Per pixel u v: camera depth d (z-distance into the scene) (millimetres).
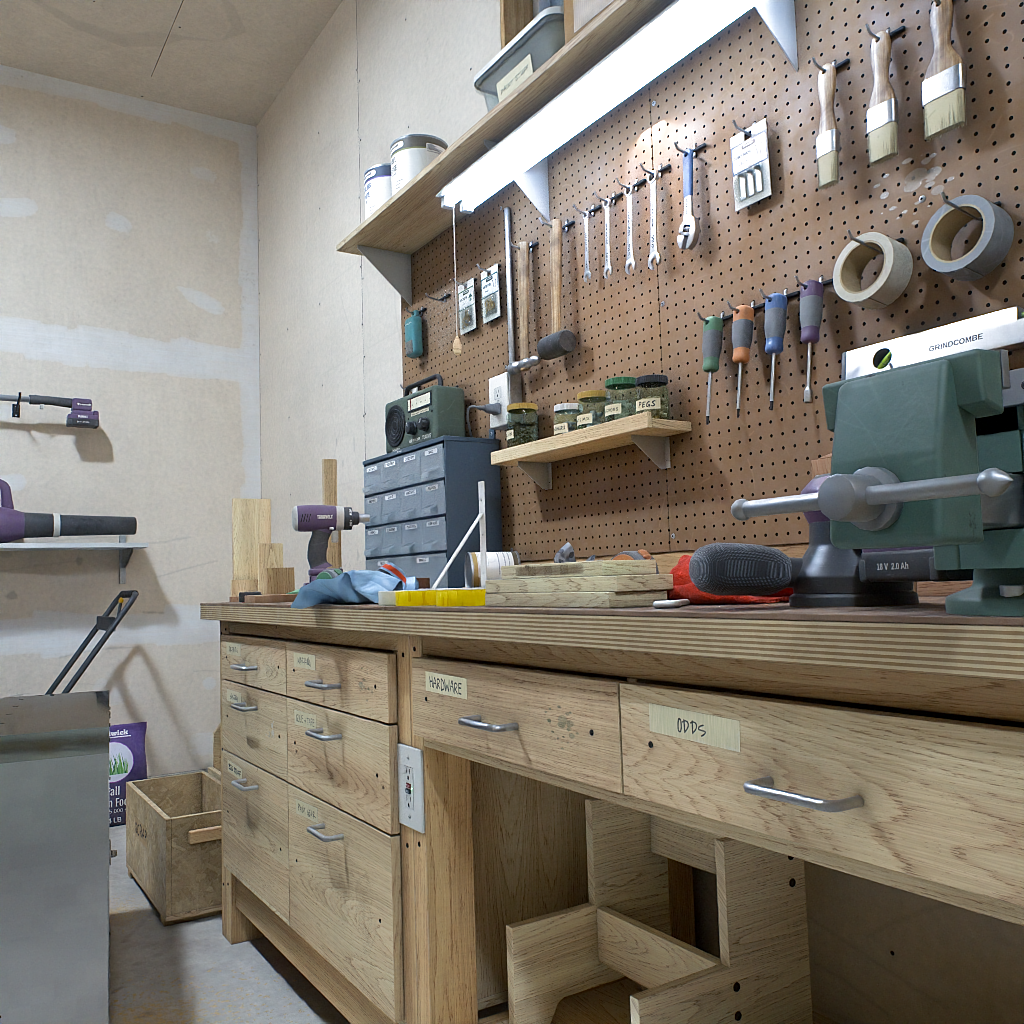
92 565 3858
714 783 895
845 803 741
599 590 1085
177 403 4100
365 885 1608
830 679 806
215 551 4139
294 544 3861
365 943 1604
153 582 3984
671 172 1857
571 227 2148
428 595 1456
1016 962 1280
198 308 4184
